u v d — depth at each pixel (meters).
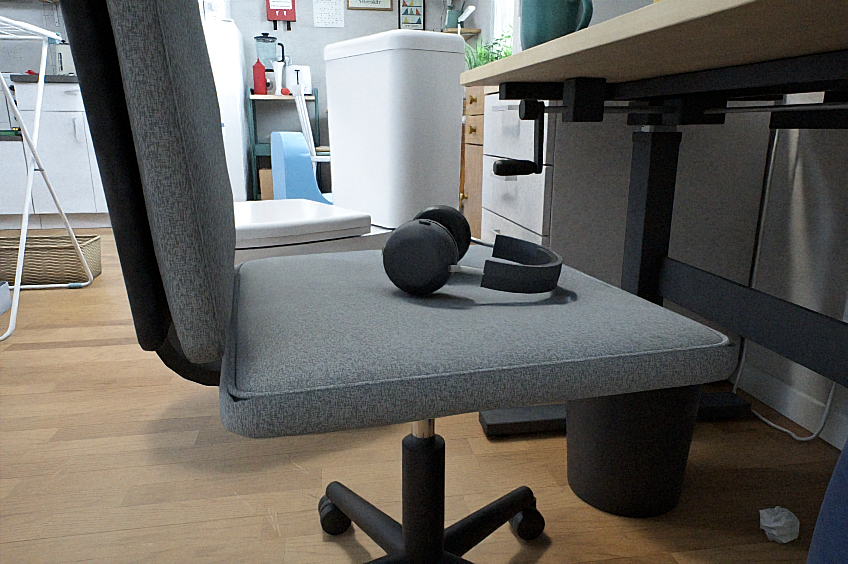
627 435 0.988
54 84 3.627
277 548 0.958
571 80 1.027
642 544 0.969
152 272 0.427
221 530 1.001
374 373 0.459
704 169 1.388
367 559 0.934
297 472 1.166
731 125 1.373
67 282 2.504
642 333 0.528
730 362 0.528
